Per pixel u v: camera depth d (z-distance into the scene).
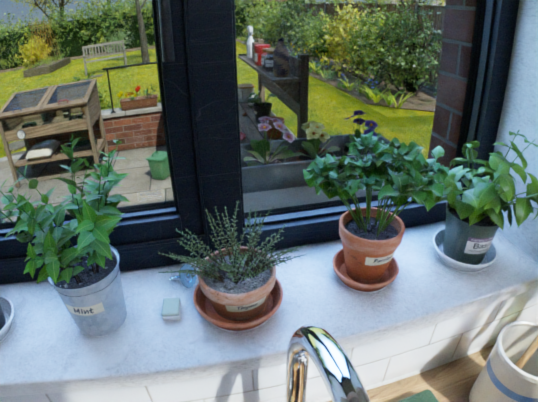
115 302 0.476
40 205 0.388
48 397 0.433
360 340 0.494
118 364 0.438
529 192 0.493
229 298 0.466
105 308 0.461
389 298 0.544
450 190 0.507
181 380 0.450
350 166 0.493
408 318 0.505
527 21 0.538
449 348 0.597
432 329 0.550
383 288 0.565
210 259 0.539
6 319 0.486
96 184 0.457
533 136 0.575
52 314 0.510
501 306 0.583
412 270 0.600
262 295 0.482
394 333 0.508
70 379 0.411
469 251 0.574
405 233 0.698
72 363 0.432
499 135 0.660
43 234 0.362
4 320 0.474
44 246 0.357
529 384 0.416
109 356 0.449
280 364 0.494
